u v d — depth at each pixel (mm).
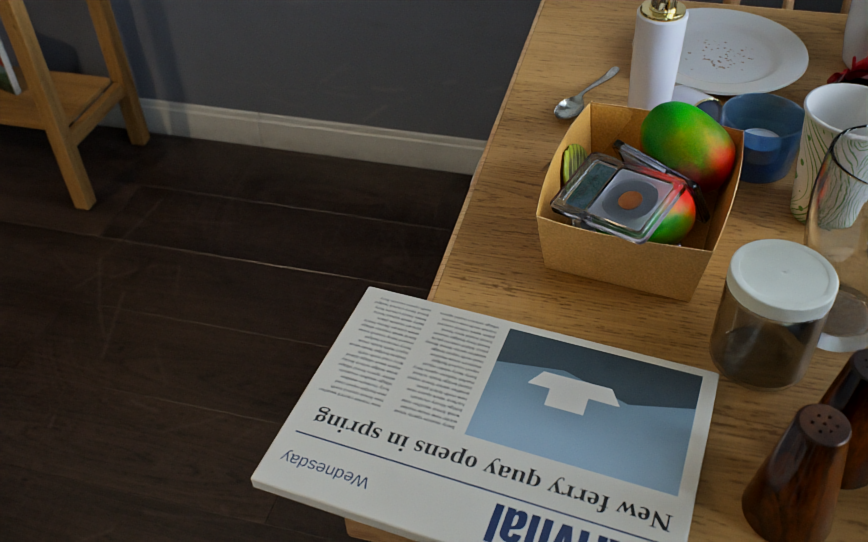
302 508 1447
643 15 810
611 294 740
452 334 699
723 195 788
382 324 709
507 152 893
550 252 747
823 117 778
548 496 588
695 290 740
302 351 1699
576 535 567
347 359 683
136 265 1898
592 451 613
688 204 725
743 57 997
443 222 1964
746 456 618
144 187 2100
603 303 733
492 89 1931
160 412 1603
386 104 2032
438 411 643
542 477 599
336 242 1929
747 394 658
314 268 1870
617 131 843
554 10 1110
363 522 589
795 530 554
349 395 657
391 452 619
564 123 927
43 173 2157
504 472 603
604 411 638
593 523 573
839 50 1014
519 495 590
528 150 894
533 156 886
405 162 2115
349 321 713
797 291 605
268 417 1586
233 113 2161
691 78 954
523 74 1001
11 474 1517
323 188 2071
